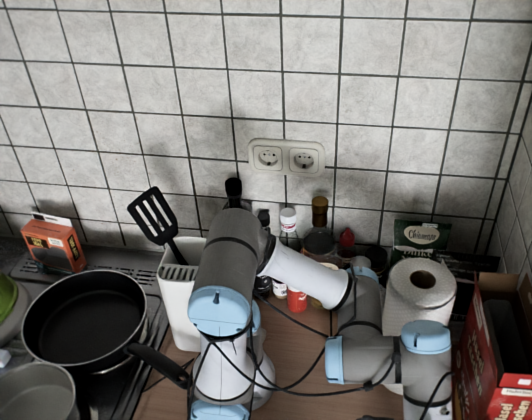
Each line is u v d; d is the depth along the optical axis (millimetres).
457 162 1023
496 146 987
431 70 918
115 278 1180
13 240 1371
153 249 1321
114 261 1298
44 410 978
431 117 973
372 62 927
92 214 1284
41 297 1130
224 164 1121
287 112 1019
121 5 941
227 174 1137
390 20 878
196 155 1120
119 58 1008
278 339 1112
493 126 964
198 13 927
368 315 760
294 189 1131
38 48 1024
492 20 851
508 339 866
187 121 1070
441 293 856
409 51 904
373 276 825
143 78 1025
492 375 748
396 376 705
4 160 1223
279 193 1145
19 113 1130
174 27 950
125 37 978
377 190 1096
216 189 1169
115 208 1258
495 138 977
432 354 691
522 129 954
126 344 1033
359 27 894
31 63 1048
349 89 967
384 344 716
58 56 1027
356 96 973
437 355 692
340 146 1045
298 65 954
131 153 1147
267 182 1132
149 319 1162
